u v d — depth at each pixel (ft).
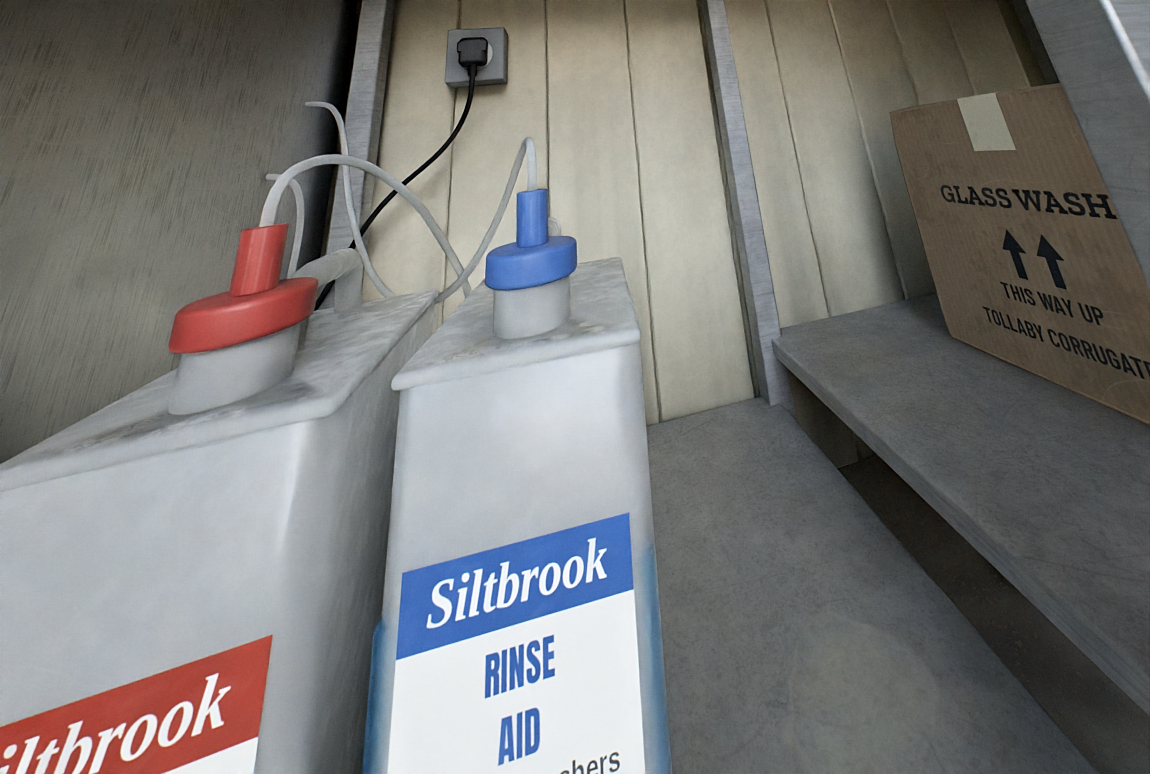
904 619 0.970
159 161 1.065
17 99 0.795
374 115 1.910
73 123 0.884
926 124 1.806
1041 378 1.396
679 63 2.468
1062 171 1.323
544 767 0.557
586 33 2.421
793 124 2.474
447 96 2.159
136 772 0.480
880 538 1.167
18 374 0.783
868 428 1.270
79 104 0.896
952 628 0.943
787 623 0.989
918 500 1.734
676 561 1.169
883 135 2.562
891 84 2.700
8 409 0.768
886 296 2.236
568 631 0.602
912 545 1.553
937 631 0.940
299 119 1.623
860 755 0.768
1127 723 1.051
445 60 2.218
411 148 2.045
